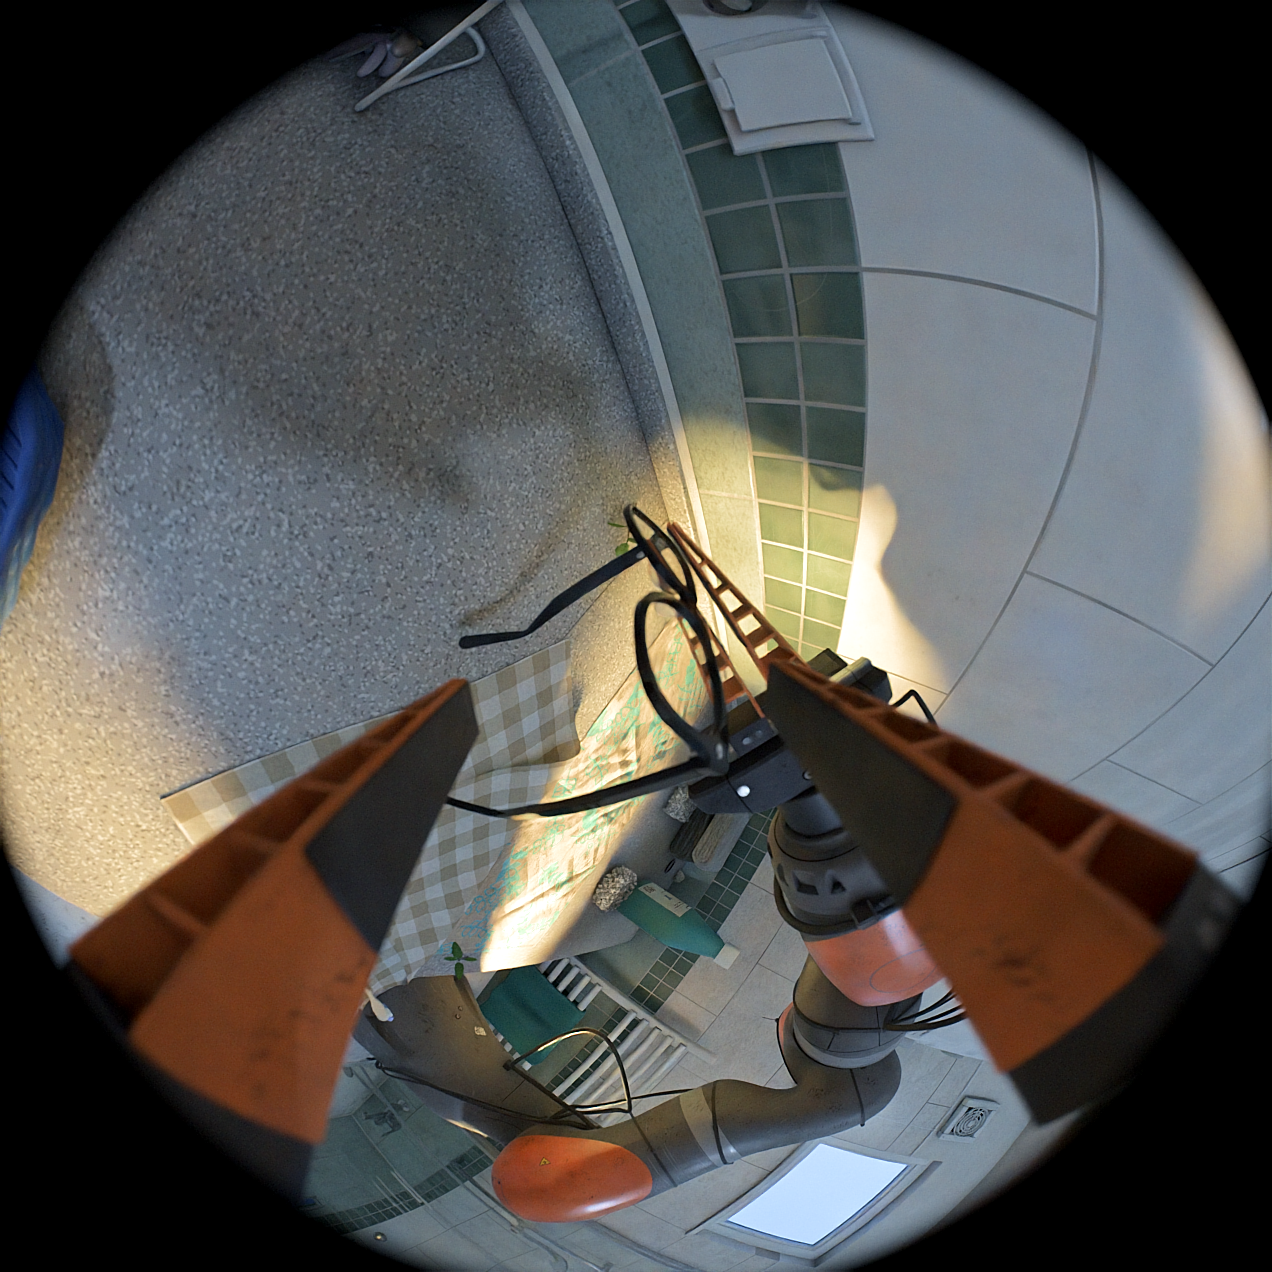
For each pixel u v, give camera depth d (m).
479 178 0.116
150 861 0.080
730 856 1.027
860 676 0.179
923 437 0.196
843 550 0.319
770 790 0.176
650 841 0.715
